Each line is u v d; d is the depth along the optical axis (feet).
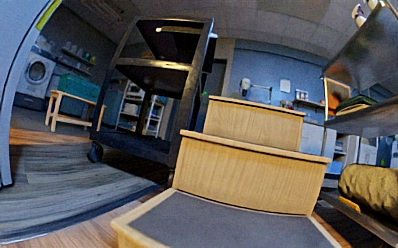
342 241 0.609
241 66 8.485
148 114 8.396
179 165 1.137
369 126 0.932
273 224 0.677
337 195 1.363
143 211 0.654
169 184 2.027
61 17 4.834
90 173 1.705
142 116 4.325
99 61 10.535
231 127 1.709
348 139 4.691
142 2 6.205
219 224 0.671
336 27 3.864
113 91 8.786
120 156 3.240
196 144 1.123
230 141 1.016
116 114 8.885
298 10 4.387
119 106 9.021
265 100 7.796
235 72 8.541
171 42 3.341
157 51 3.925
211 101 1.825
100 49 10.130
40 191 0.678
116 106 8.741
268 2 4.777
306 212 0.777
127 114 9.441
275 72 7.809
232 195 0.986
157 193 1.896
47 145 1.769
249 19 6.599
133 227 0.479
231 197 0.985
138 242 0.413
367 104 0.946
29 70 3.344
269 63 7.986
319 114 6.655
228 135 1.705
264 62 8.089
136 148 2.074
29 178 0.687
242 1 5.342
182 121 2.086
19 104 3.172
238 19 6.878
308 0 3.423
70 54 7.184
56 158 1.540
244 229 0.630
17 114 2.180
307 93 6.767
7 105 0.367
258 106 1.632
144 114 4.329
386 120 0.553
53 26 4.593
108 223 0.888
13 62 0.331
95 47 9.496
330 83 2.030
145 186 2.017
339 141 5.121
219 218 0.741
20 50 0.354
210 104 1.823
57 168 1.295
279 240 0.496
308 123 5.566
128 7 6.527
